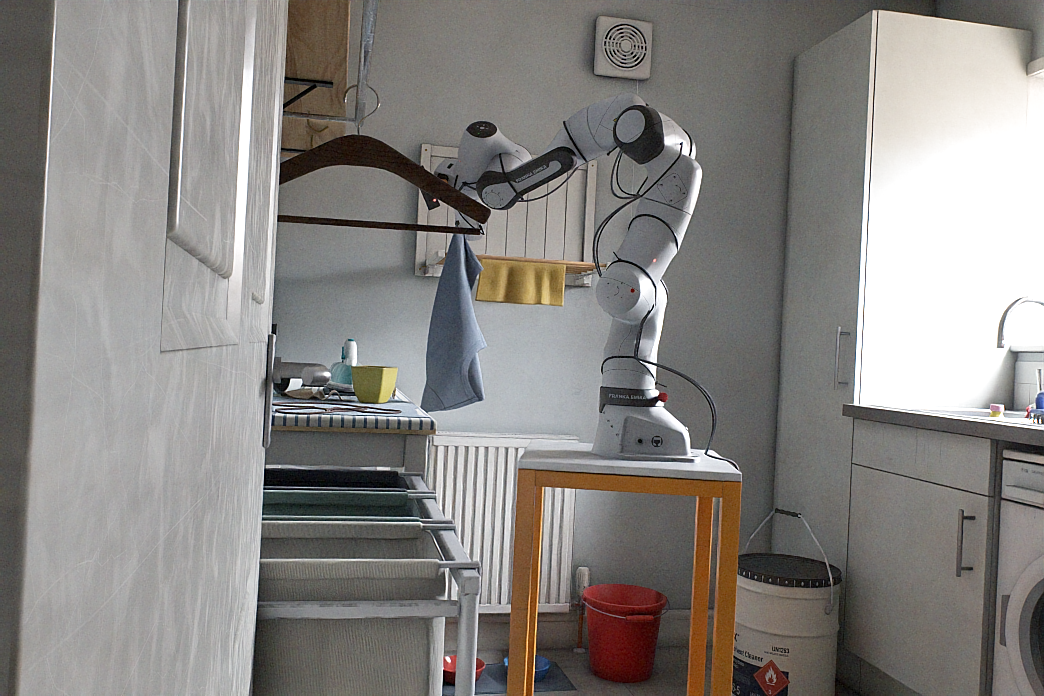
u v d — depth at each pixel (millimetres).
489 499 2969
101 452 160
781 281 3280
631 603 3011
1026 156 2911
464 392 2254
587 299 3130
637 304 1752
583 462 1698
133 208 177
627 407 1805
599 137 1924
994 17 3092
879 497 2637
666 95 3187
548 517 3010
